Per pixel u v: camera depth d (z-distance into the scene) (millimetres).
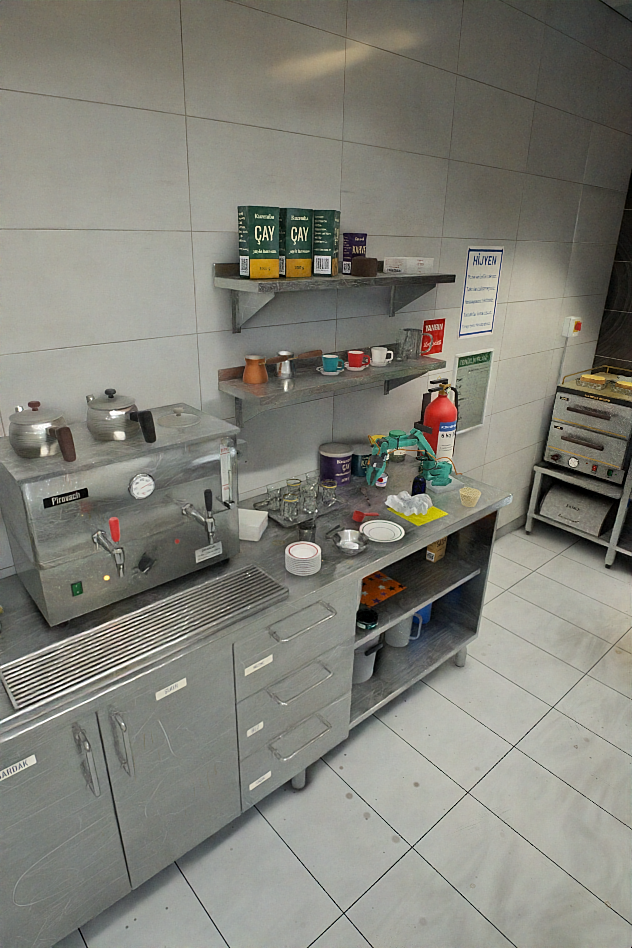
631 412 3001
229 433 1501
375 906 1602
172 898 1608
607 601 3016
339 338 2164
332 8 1706
